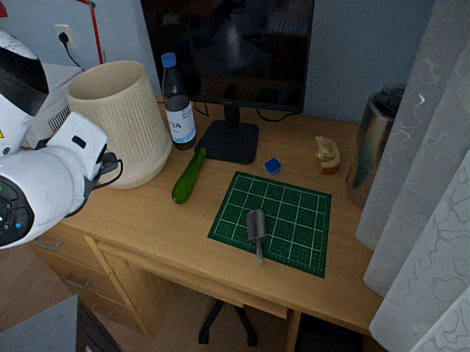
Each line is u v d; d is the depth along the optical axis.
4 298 1.393
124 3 1.000
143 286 1.057
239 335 1.190
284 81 0.720
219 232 0.647
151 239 0.651
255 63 0.717
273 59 0.696
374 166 0.573
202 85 0.808
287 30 0.645
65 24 1.153
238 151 0.833
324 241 0.609
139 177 0.739
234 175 0.779
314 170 0.771
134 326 1.125
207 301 1.303
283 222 0.653
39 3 1.138
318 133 0.889
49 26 1.191
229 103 0.815
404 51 0.776
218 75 0.772
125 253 0.732
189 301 1.310
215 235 0.642
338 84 0.895
